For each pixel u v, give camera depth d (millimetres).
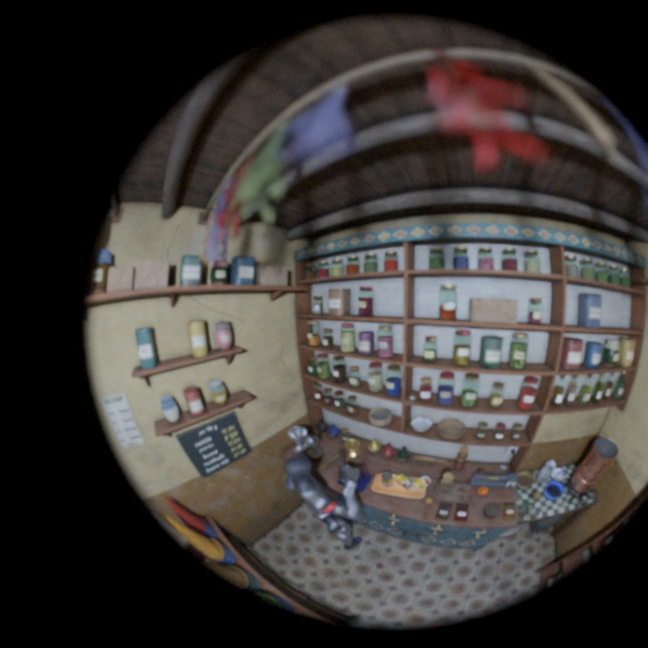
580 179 289
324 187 669
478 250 842
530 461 851
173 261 387
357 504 586
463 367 878
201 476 338
